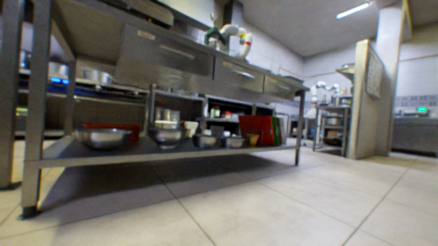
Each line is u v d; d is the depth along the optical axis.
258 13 4.082
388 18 3.086
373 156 2.945
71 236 0.524
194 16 3.013
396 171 1.872
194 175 1.183
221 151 1.115
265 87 1.311
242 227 0.641
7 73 0.757
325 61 5.750
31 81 0.576
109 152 0.797
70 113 1.157
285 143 1.673
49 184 0.862
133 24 0.729
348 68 2.588
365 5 3.461
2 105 0.754
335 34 4.701
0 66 0.744
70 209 0.664
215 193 0.920
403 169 2.018
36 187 0.599
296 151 1.776
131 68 0.900
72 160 0.656
